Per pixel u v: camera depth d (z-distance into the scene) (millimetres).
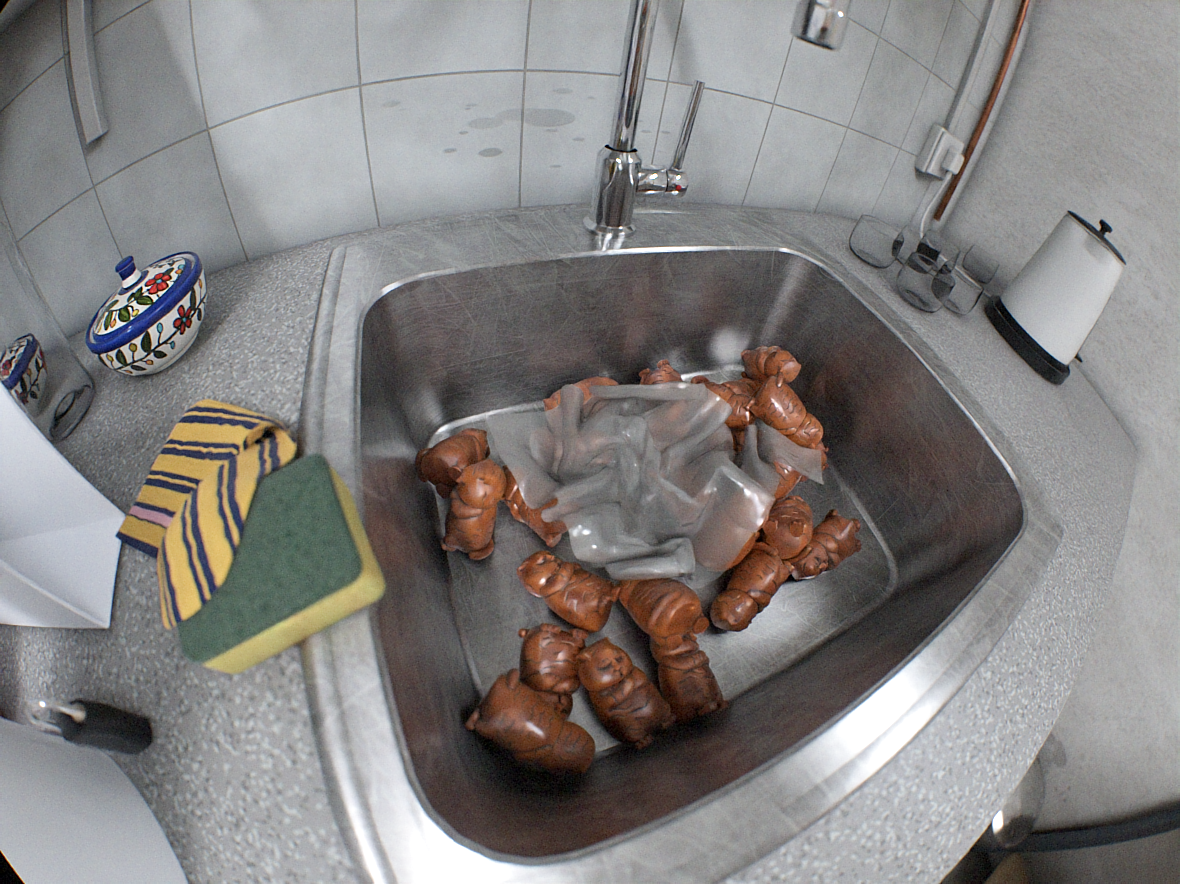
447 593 319
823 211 559
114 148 146
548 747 208
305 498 146
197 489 142
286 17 167
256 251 314
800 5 115
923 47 337
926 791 121
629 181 337
